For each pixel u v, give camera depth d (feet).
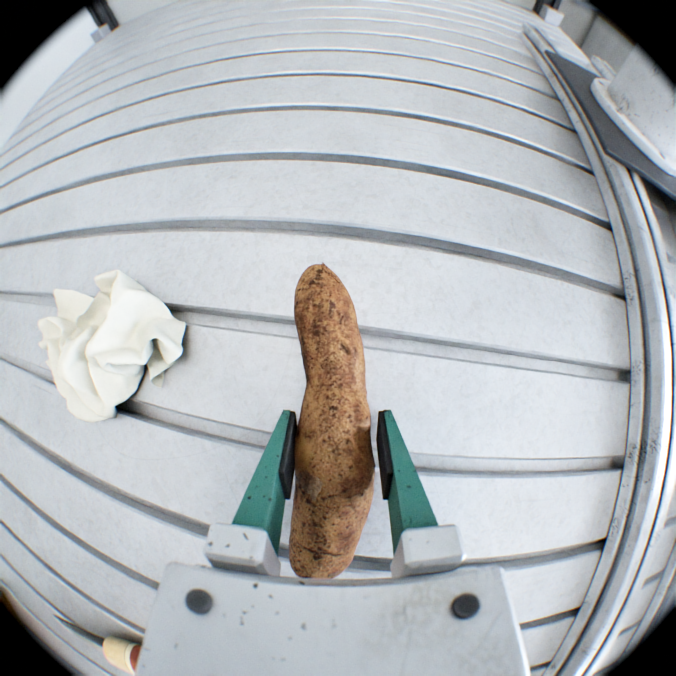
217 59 0.674
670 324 0.361
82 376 0.398
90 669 0.305
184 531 0.421
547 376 0.448
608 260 0.486
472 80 0.602
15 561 0.378
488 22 0.731
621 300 0.468
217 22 0.773
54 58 0.765
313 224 0.523
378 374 0.460
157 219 0.535
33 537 0.402
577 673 0.219
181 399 0.463
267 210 0.521
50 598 0.362
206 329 0.483
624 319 0.460
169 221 0.539
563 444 0.425
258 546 0.210
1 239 0.588
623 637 0.285
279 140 0.558
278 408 0.456
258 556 0.202
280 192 0.528
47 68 0.770
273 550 0.241
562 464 0.453
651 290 0.381
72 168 0.607
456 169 0.533
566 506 0.401
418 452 0.437
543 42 0.560
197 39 0.735
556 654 0.311
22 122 0.830
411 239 0.524
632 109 0.371
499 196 0.516
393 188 0.522
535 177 0.526
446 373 0.457
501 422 0.439
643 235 0.392
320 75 0.630
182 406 0.461
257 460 0.442
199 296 0.495
